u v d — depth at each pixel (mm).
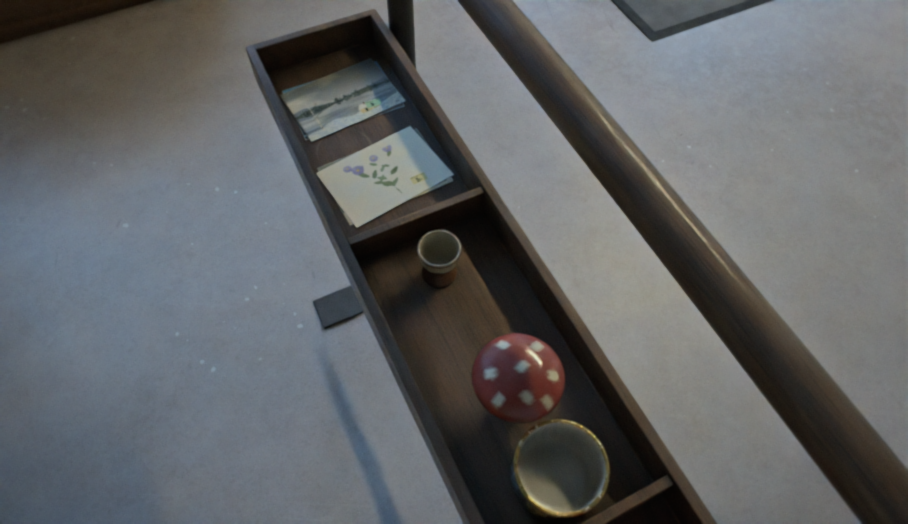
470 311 728
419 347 704
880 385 1432
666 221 487
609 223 1664
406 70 876
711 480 1315
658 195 497
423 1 2146
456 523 1265
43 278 1550
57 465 1311
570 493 616
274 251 1603
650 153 1796
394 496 1291
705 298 462
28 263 1573
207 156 1767
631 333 1495
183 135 1808
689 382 1431
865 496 386
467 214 790
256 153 1775
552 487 619
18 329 1476
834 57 2030
